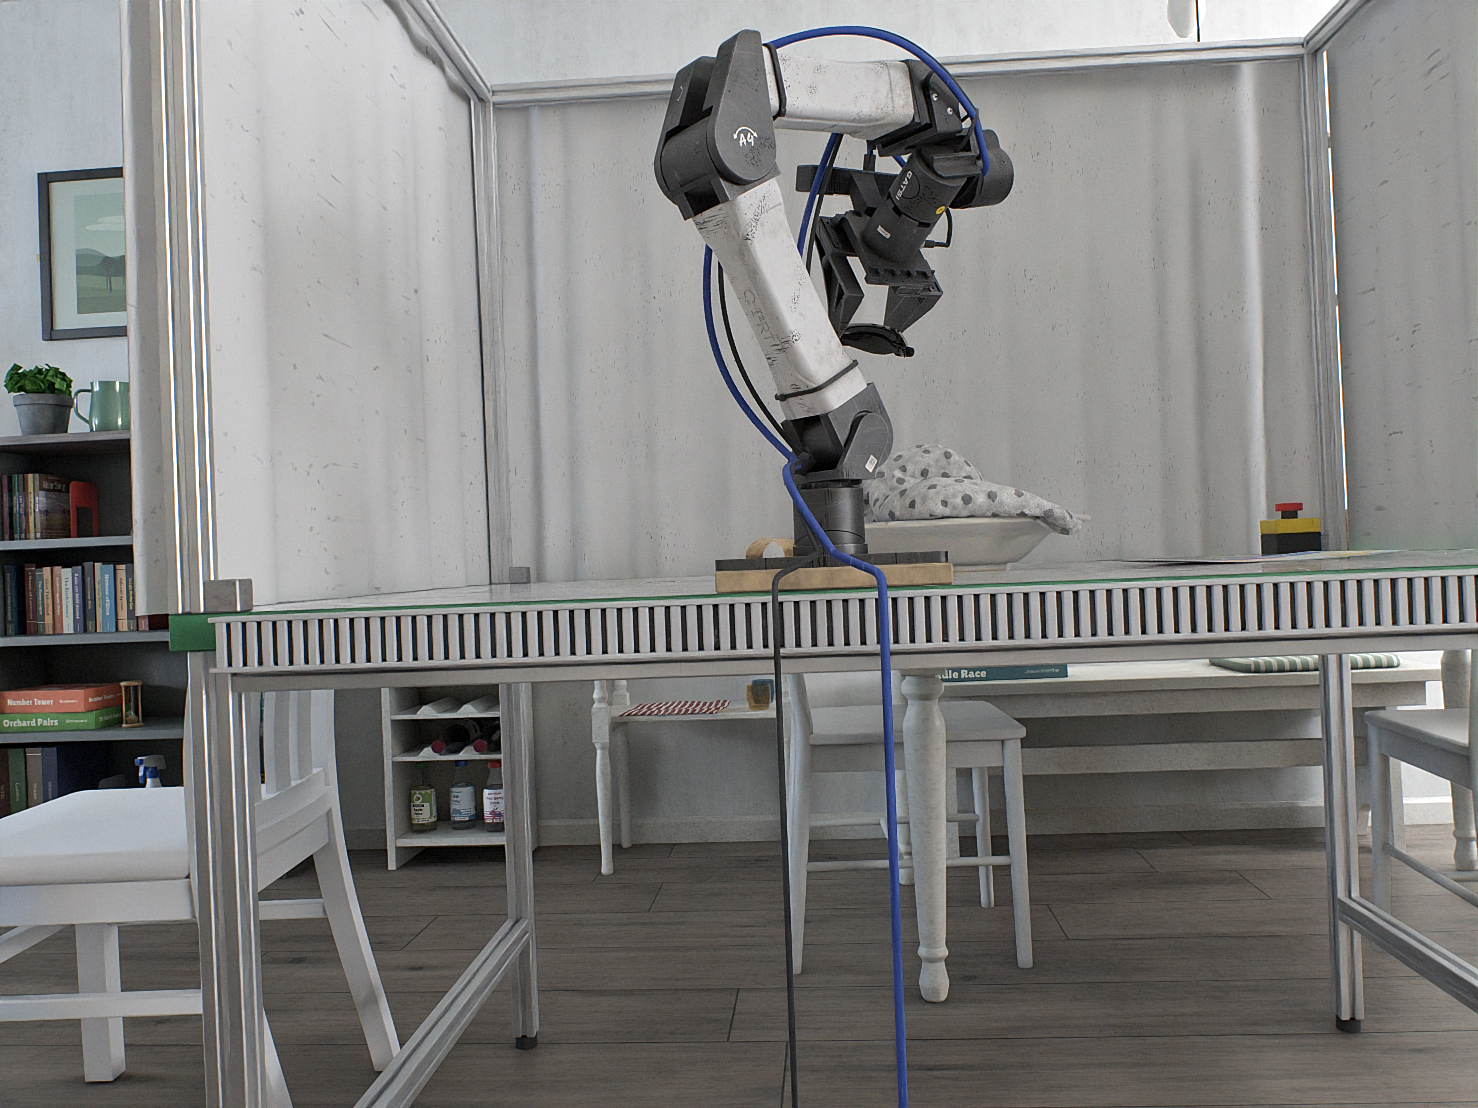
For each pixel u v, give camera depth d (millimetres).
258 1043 1004
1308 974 2153
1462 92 1550
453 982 2297
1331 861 1918
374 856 3342
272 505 1222
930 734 2083
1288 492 1978
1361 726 3079
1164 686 2938
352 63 1514
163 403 977
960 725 2311
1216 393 1988
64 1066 1957
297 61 1338
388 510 1577
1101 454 1983
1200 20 2511
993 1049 1891
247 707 1011
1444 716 2169
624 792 3331
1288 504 1852
